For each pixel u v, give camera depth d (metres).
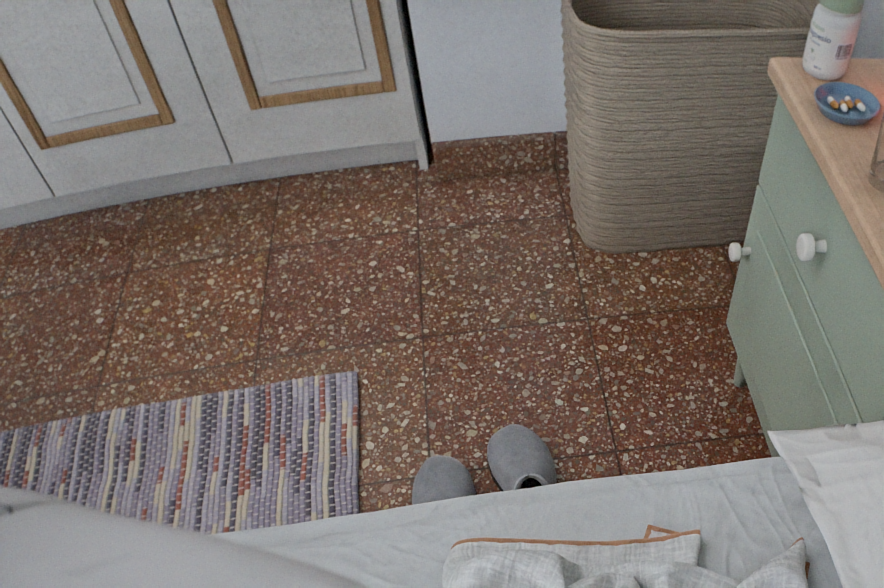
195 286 1.306
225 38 1.127
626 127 1.149
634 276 1.374
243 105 1.253
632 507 0.543
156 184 1.400
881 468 0.448
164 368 1.211
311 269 1.338
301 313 1.285
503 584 0.465
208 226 1.386
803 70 0.764
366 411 1.191
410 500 1.119
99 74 1.114
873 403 0.713
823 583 0.520
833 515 0.455
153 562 0.086
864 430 0.494
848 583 0.443
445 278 1.343
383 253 1.367
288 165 1.447
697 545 0.513
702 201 1.317
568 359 1.268
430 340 1.270
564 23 1.095
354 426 1.162
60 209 1.380
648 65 1.049
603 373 1.258
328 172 1.478
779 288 0.896
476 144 1.417
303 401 1.179
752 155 1.243
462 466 1.105
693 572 0.471
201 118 1.251
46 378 1.189
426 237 1.394
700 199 1.313
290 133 1.329
